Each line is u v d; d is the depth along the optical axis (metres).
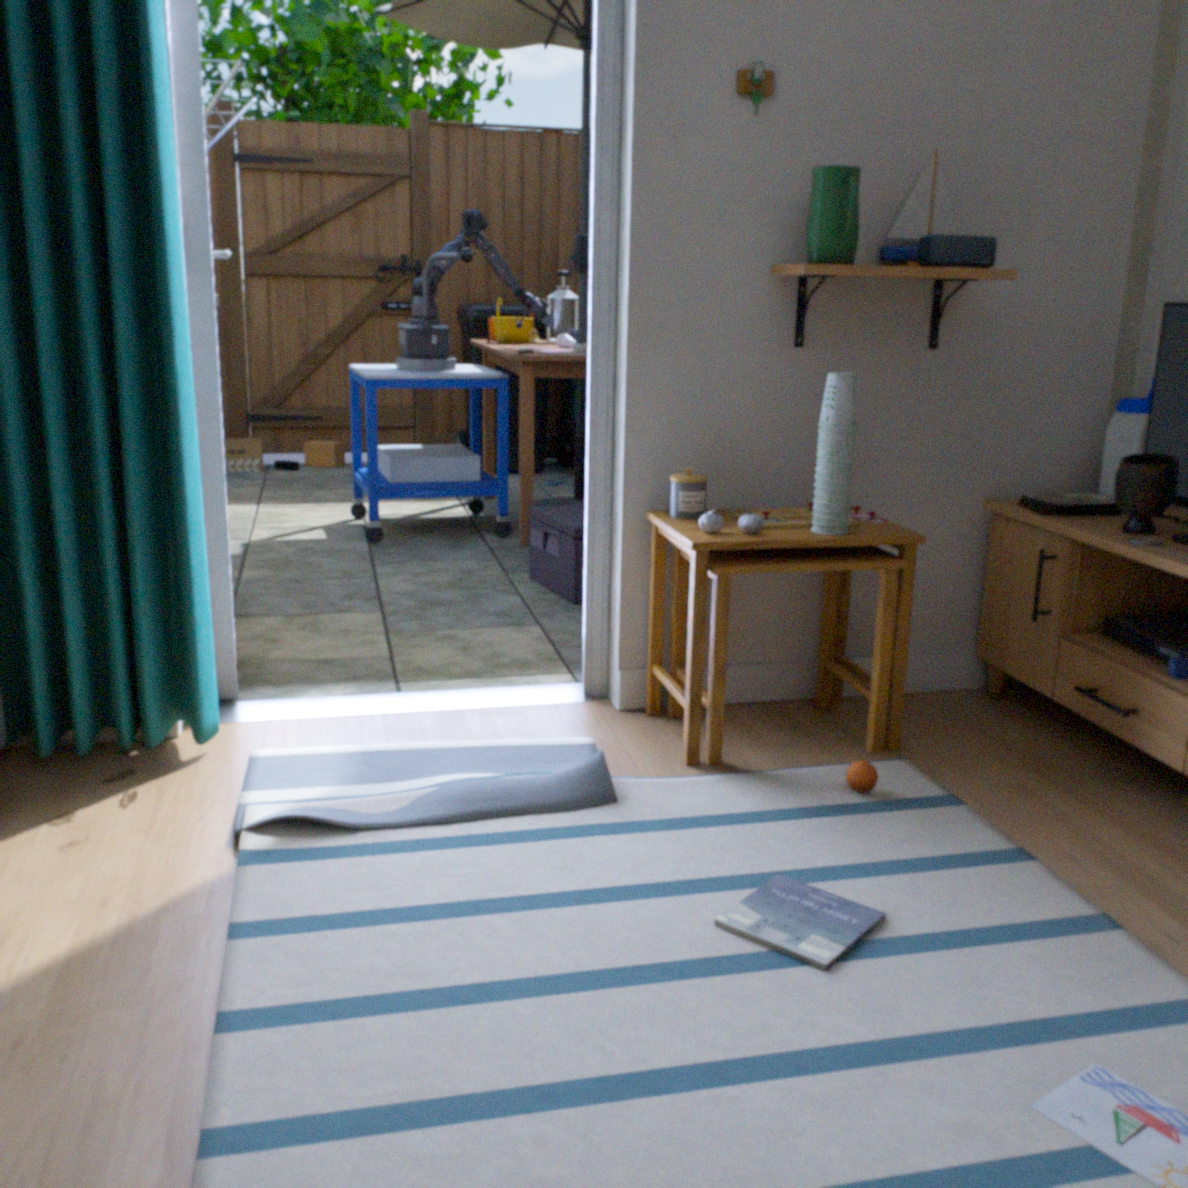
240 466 6.226
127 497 2.342
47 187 2.248
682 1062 1.554
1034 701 2.985
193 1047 1.571
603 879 2.028
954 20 2.638
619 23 2.565
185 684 2.581
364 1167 1.357
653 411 2.703
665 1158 1.382
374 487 4.546
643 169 2.564
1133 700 2.423
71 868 2.038
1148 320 2.932
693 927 1.882
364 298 6.484
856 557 2.526
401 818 2.226
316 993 1.686
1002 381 2.883
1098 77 2.747
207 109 4.347
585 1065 1.543
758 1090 1.503
